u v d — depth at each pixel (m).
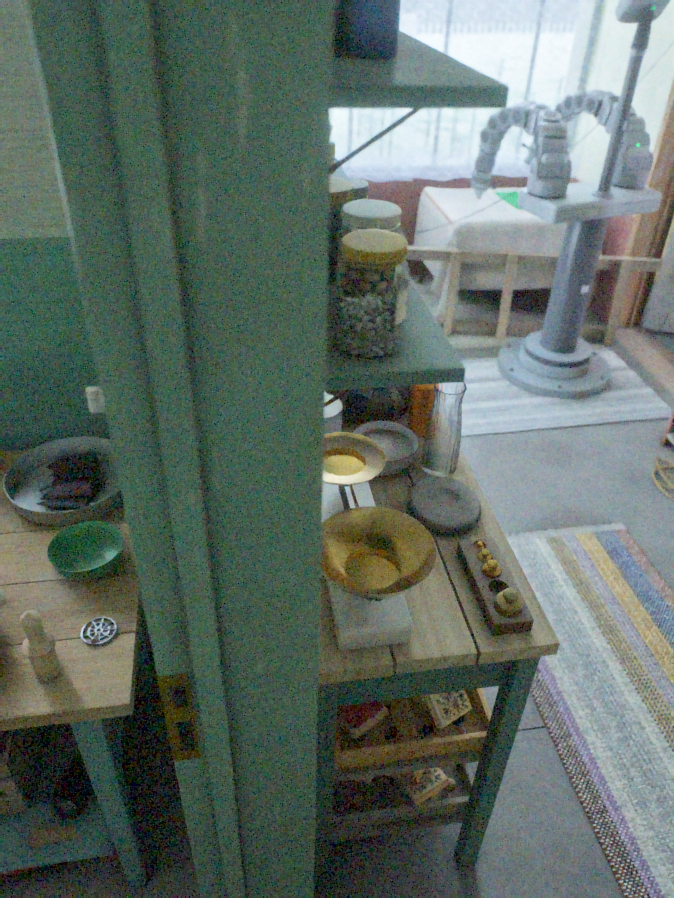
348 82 0.649
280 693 0.854
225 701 0.845
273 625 0.779
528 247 3.699
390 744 1.389
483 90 0.657
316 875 1.547
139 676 1.920
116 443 0.607
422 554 1.119
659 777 1.822
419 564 1.113
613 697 2.006
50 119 0.455
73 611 1.213
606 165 2.875
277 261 0.535
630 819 1.729
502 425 3.103
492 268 3.735
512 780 1.806
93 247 0.507
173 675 0.800
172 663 0.789
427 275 4.450
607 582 2.364
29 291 1.403
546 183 2.867
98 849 1.481
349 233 0.815
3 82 1.188
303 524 0.697
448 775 1.647
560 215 2.855
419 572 1.097
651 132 3.419
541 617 1.207
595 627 2.208
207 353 0.571
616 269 3.579
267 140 0.483
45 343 1.472
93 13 0.425
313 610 0.775
